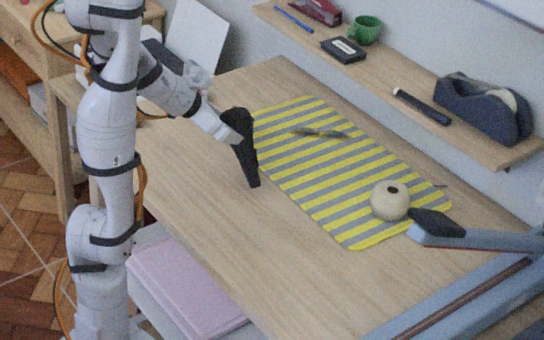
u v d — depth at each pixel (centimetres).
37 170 306.0
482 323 134.6
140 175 127.5
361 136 182.8
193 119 155.5
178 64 223.5
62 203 275.1
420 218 109.9
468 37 159.0
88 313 140.5
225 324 186.9
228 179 168.1
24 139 292.0
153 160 172.0
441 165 176.2
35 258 268.1
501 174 163.8
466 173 171.8
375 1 177.2
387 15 175.6
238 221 157.6
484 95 149.5
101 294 136.8
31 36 239.5
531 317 141.3
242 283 144.1
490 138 150.6
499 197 166.3
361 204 163.2
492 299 136.3
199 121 154.9
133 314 244.3
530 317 141.3
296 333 135.4
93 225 130.0
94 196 193.4
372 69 169.0
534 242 137.3
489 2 150.2
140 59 145.4
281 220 158.5
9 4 252.6
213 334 184.3
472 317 132.7
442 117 152.5
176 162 171.9
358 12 182.9
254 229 156.0
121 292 139.6
